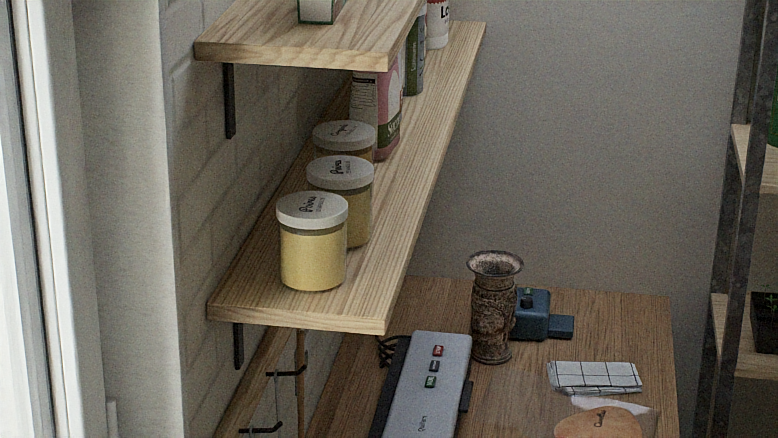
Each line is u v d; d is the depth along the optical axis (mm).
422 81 2211
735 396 2875
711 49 2582
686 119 2646
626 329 2667
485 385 2463
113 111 1334
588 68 2636
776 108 2459
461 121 2723
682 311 2814
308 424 2207
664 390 2454
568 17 2602
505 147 2730
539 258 2818
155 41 1295
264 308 1514
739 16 2548
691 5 2554
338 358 2408
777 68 2438
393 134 1954
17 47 1208
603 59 2624
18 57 1212
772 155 2449
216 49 1397
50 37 1206
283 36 1416
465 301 2770
